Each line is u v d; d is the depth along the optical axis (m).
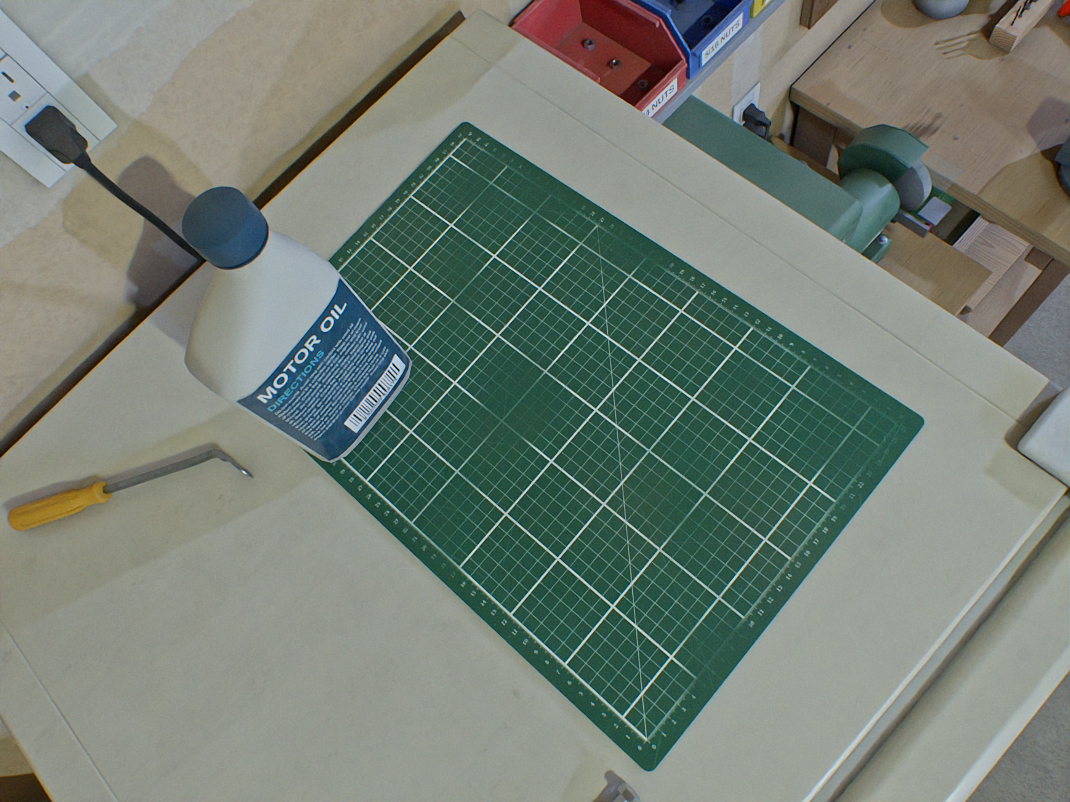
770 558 0.526
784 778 0.484
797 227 0.604
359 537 0.583
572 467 0.570
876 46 1.492
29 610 0.611
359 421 0.582
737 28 0.856
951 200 2.026
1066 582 0.495
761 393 0.564
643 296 0.605
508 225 0.647
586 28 0.904
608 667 0.521
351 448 0.596
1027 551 0.516
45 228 0.609
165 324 0.677
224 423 0.635
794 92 1.502
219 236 0.407
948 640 0.507
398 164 0.690
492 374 0.605
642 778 0.498
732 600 0.521
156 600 0.595
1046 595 0.495
